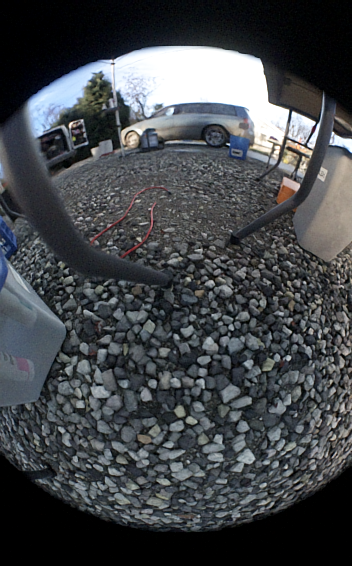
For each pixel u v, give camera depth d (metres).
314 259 0.390
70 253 0.081
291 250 0.402
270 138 0.935
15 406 0.121
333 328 0.251
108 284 0.337
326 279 0.331
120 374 0.226
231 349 0.251
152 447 0.155
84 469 0.084
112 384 0.215
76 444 0.126
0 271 0.083
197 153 1.523
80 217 0.529
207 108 1.876
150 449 0.154
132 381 0.221
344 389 0.155
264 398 0.197
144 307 0.304
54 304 0.305
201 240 0.407
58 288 0.323
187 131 2.193
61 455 0.089
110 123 3.477
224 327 0.278
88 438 0.148
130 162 1.245
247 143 1.174
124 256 0.372
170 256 0.377
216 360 0.250
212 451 0.146
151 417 0.189
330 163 0.144
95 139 3.992
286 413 0.173
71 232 0.075
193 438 0.163
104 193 0.668
